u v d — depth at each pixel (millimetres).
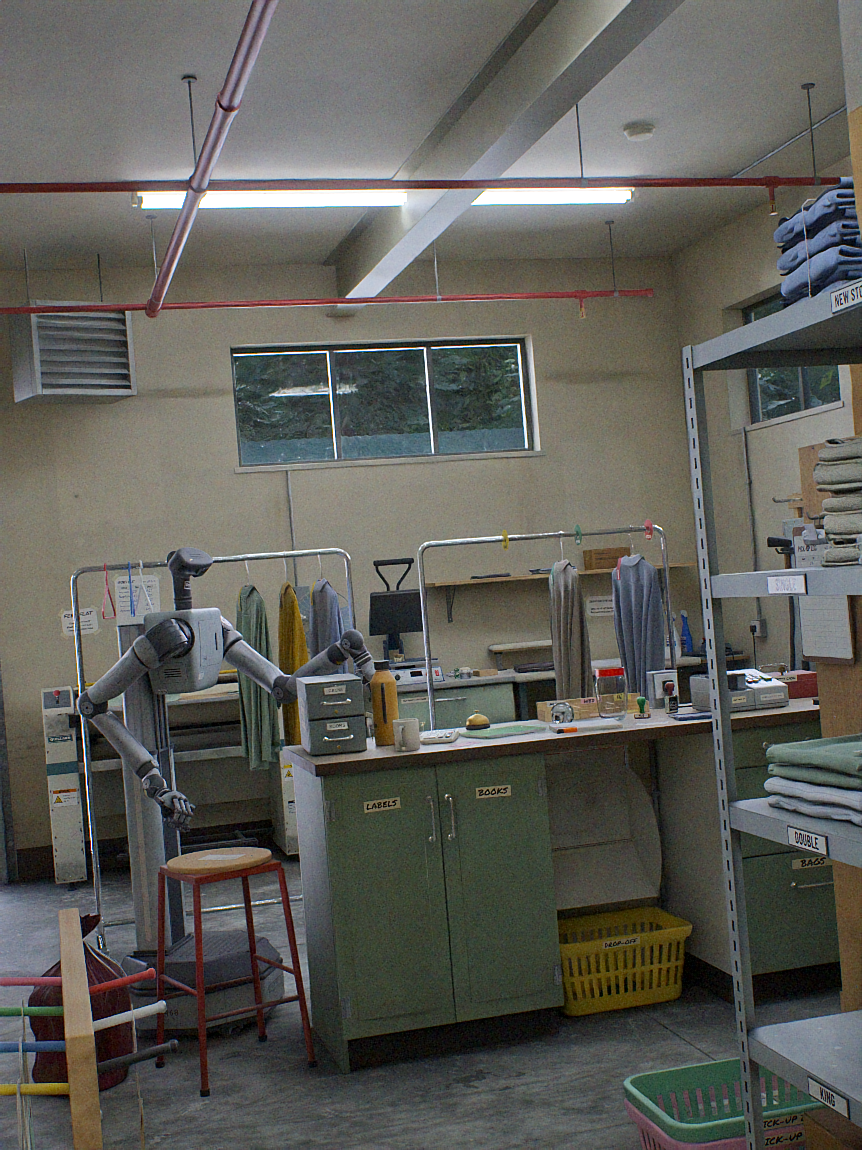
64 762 7504
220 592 8279
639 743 5147
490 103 5580
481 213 7612
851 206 2395
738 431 8342
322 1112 4039
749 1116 2772
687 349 2781
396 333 8580
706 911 4844
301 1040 4704
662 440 8990
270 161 6403
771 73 5765
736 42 5386
